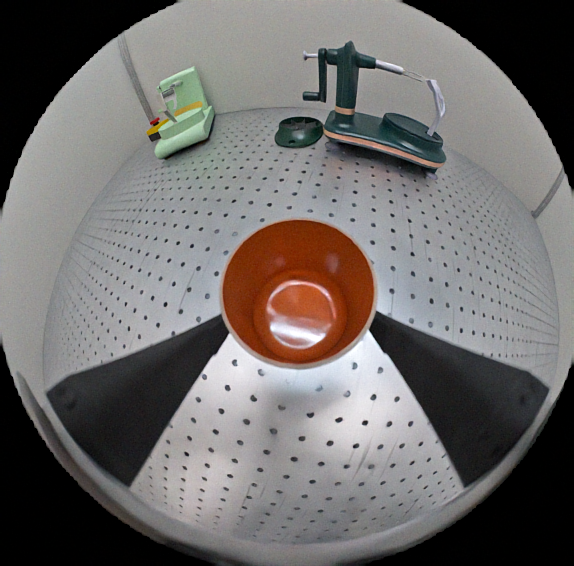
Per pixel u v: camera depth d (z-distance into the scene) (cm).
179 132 27.8
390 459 9.6
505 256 16.3
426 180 22.7
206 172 26.2
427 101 21.6
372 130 22.4
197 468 10.1
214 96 35.2
